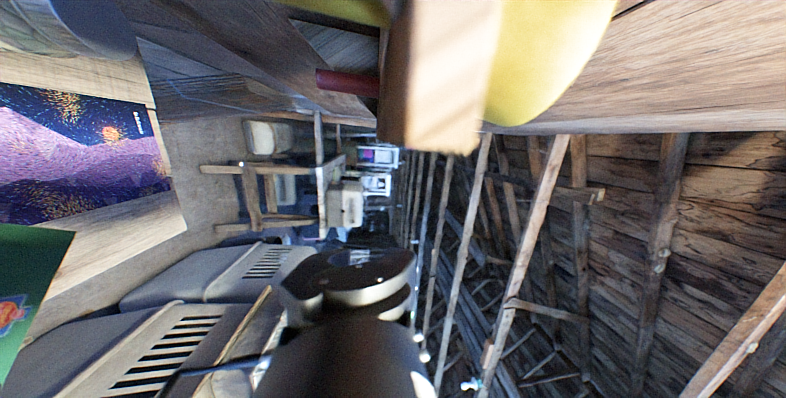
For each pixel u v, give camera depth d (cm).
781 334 108.0
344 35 30.8
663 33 25.0
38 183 23.9
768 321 78.6
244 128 231.6
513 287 216.2
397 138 6.2
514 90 11.0
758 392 140.4
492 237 498.1
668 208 137.3
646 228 163.1
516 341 453.2
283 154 332.0
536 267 358.9
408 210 804.6
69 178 26.3
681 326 170.0
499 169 306.2
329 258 17.4
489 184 372.7
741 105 49.3
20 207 22.7
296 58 45.0
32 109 23.3
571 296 298.7
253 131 227.7
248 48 41.8
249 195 190.1
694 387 92.5
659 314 183.6
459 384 486.0
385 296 13.4
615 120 82.0
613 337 252.0
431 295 503.1
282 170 197.6
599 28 8.9
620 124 90.0
